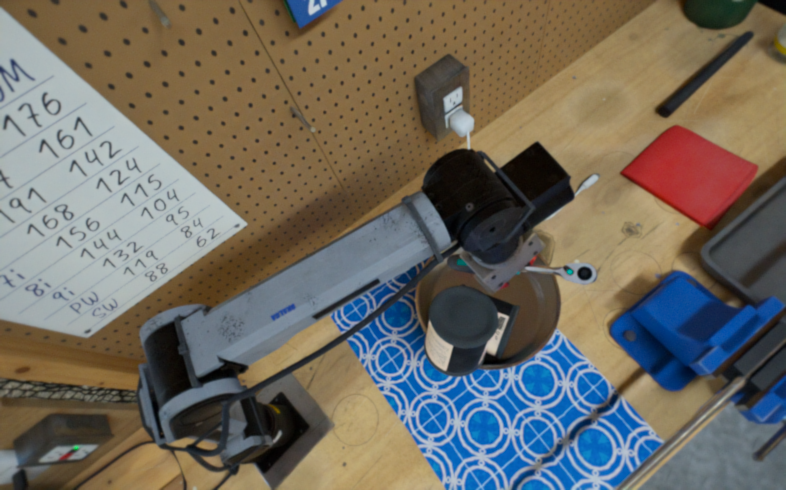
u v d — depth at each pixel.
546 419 0.635
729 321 0.540
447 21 0.584
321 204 0.714
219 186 0.548
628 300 0.689
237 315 0.323
